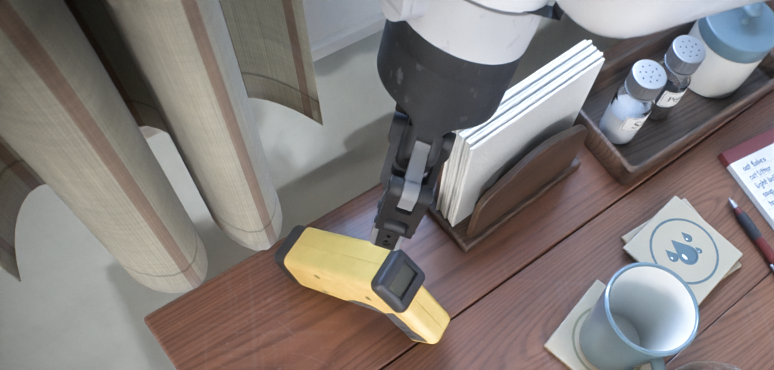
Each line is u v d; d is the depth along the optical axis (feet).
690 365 1.671
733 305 2.042
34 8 0.620
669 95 2.106
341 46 1.665
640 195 2.143
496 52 0.970
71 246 1.700
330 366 1.741
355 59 1.850
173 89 0.810
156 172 0.933
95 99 0.734
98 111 0.744
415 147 1.124
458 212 1.850
